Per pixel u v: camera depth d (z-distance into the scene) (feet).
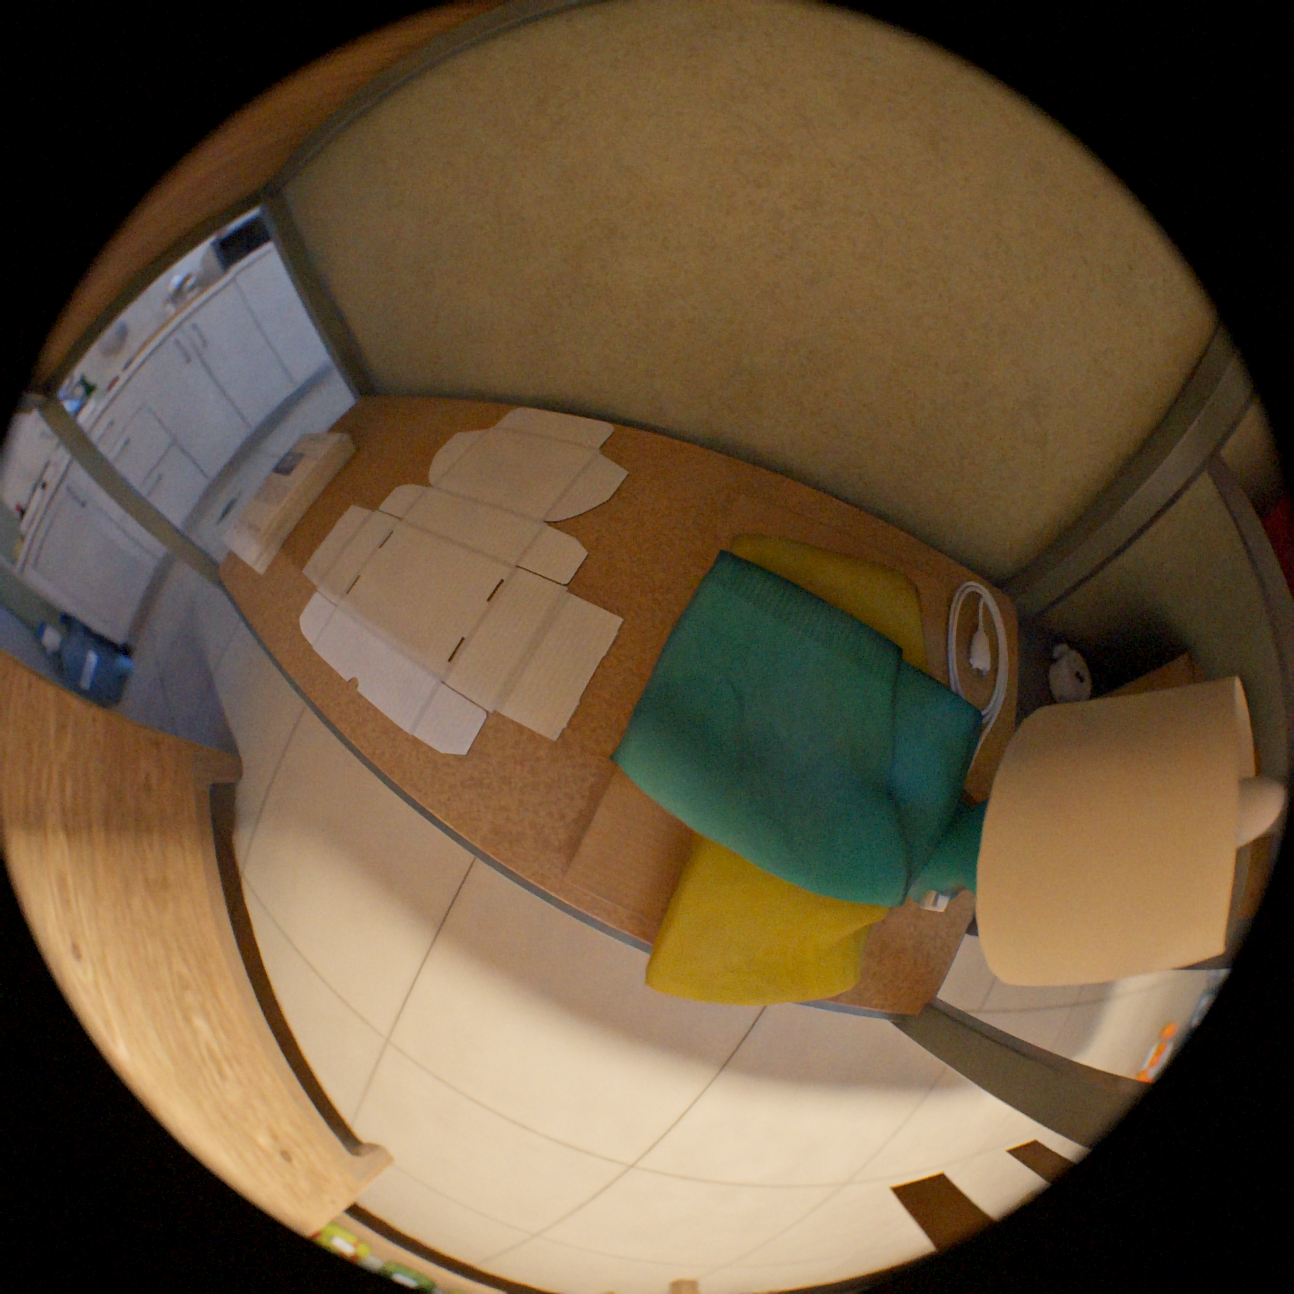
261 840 1.541
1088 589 1.012
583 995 1.317
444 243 1.039
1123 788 0.231
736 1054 1.145
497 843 1.025
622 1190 0.671
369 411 2.035
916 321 0.761
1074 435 0.635
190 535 2.950
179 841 0.922
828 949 0.713
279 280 2.024
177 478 2.283
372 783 1.717
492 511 1.491
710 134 0.432
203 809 1.222
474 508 1.507
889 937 0.838
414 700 1.193
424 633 1.288
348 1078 0.902
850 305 0.850
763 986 0.694
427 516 1.514
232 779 1.610
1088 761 0.328
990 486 1.086
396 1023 1.172
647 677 1.205
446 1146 0.759
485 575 1.368
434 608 1.326
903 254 0.575
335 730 1.226
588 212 0.840
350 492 1.670
